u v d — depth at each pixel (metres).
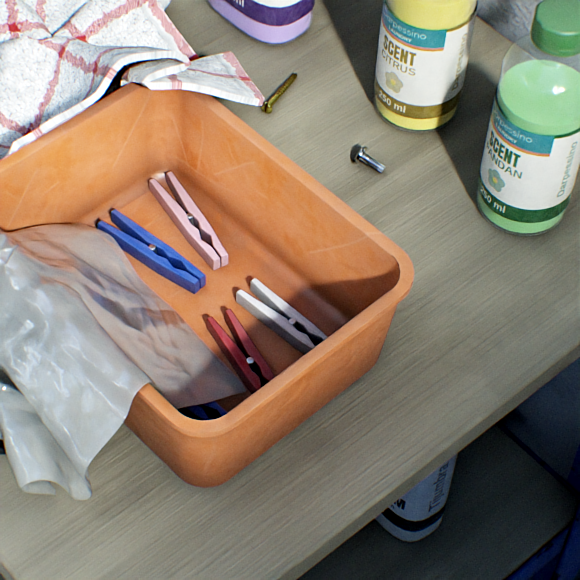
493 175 0.873
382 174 0.925
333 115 0.955
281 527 0.772
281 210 0.845
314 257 0.843
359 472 0.794
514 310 0.864
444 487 1.117
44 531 0.765
